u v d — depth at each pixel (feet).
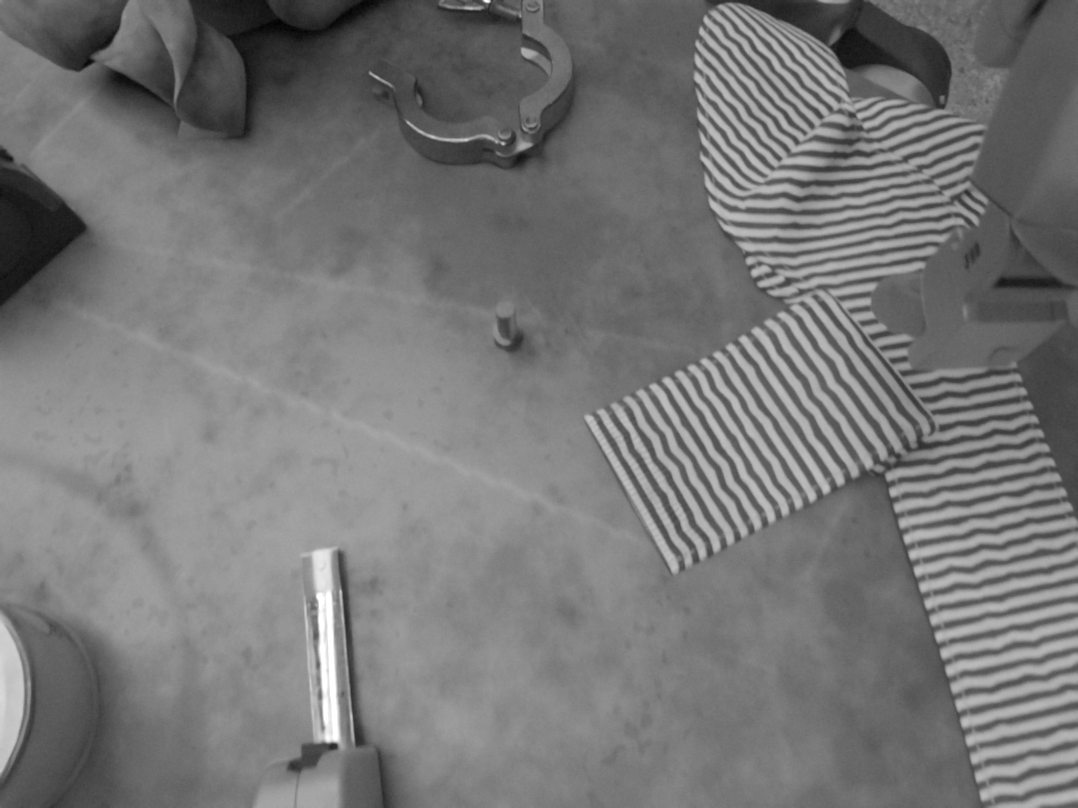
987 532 0.991
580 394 1.066
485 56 1.266
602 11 1.297
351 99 1.238
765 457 1.026
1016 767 0.896
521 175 1.188
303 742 0.918
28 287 1.126
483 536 0.999
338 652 0.932
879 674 0.941
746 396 1.055
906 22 5.126
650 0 1.305
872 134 1.179
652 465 1.023
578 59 1.263
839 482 1.007
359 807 0.778
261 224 1.160
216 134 1.209
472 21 1.291
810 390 1.033
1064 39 0.510
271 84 1.249
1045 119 0.523
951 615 0.957
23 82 1.257
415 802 0.896
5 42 1.287
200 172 1.192
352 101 1.236
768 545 0.994
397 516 1.009
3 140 1.218
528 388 1.069
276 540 0.999
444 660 0.948
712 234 1.151
